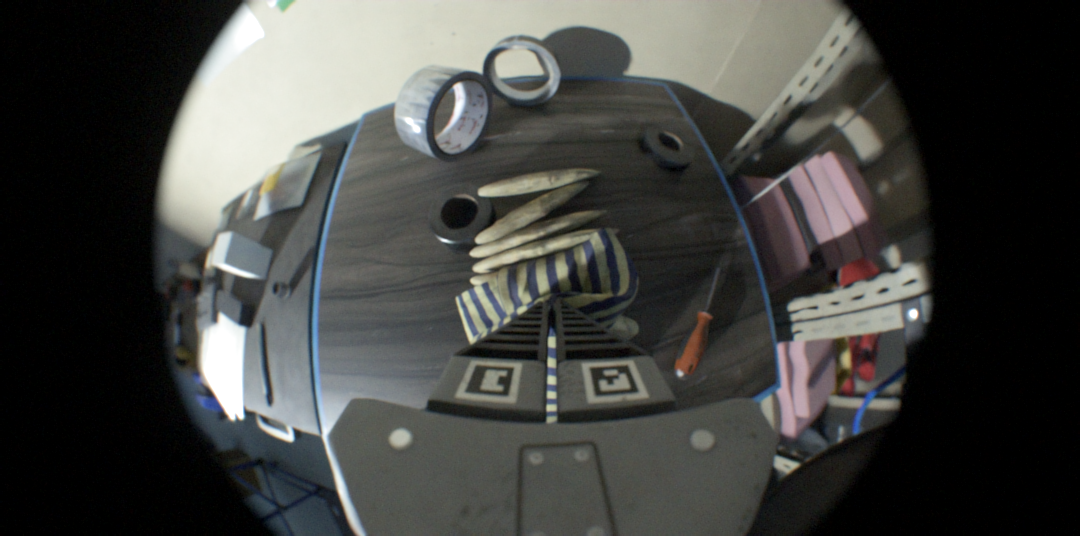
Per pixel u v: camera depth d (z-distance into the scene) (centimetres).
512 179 22.2
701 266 25.0
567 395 6.1
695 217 27.1
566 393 6.2
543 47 23.3
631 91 35.4
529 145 30.0
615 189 28.0
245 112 18.5
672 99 35.6
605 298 15.7
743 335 22.2
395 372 20.5
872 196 35.7
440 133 30.9
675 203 27.7
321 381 19.1
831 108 38.5
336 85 26.3
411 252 24.9
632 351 8.2
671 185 28.6
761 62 31.3
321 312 22.0
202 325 18.1
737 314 23.0
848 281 30.2
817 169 28.6
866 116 28.0
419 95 19.1
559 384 6.7
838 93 31.1
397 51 25.8
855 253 21.6
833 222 26.3
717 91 42.4
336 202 27.1
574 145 30.2
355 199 27.2
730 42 28.5
